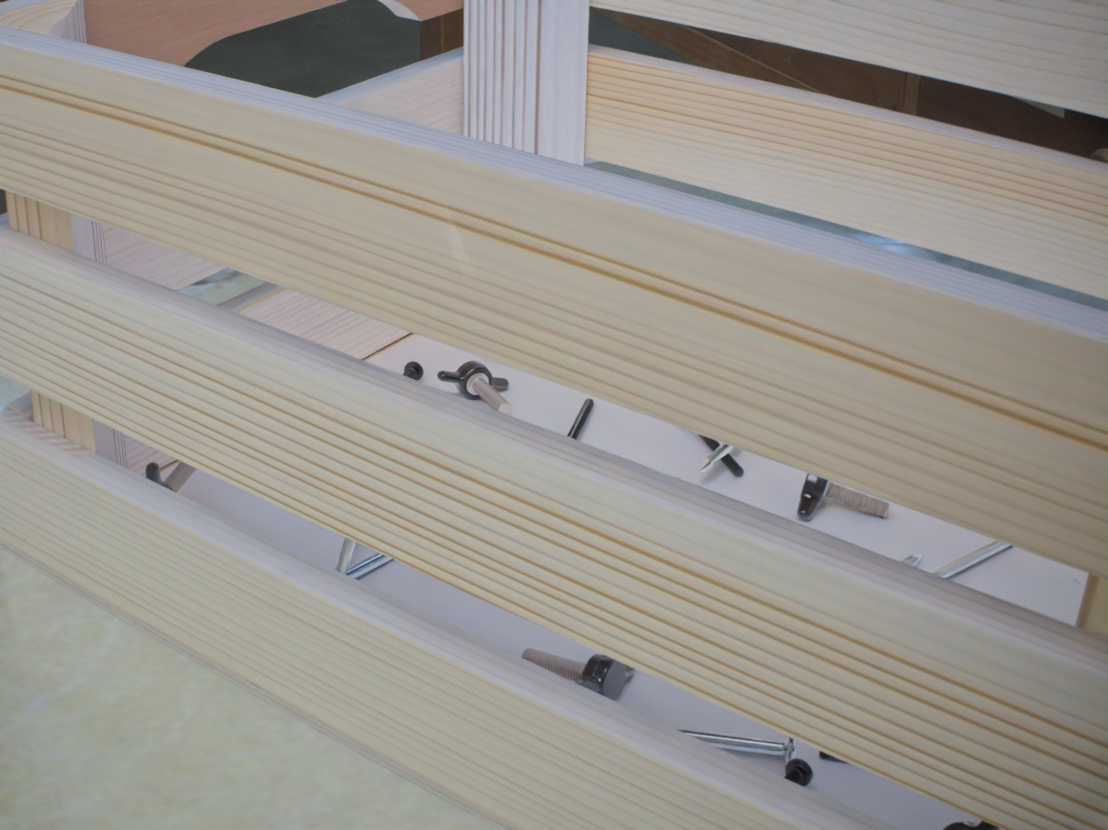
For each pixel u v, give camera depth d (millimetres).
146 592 489
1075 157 538
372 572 522
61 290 459
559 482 357
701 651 347
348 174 365
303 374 401
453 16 2314
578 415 606
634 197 318
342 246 375
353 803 428
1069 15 511
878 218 591
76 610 511
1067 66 519
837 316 293
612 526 351
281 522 550
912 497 296
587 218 324
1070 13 511
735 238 302
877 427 296
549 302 339
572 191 324
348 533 413
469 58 647
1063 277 548
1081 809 294
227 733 456
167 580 478
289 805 428
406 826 420
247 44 4095
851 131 585
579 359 340
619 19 1828
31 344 480
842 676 323
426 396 385
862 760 327
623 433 602
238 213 395
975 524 289
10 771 440
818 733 333
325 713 450
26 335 480
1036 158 539
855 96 1427
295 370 403
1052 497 276
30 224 480
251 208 391
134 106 407
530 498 364
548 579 370
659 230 313
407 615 422
